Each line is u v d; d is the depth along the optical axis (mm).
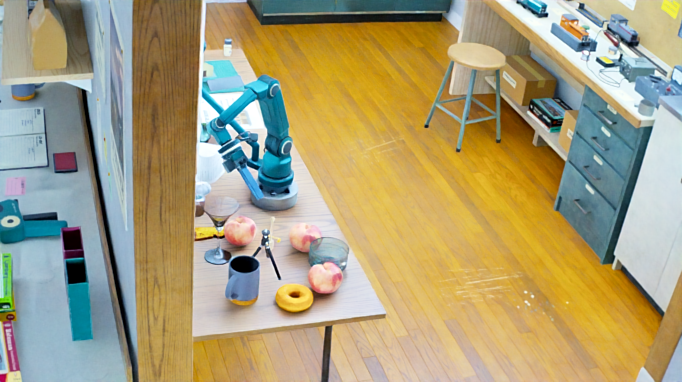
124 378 1996
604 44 4407
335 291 2569
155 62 1514
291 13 6144
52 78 2533
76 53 2670
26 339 2063
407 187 4556
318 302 2521
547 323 3738
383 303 3757
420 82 5635
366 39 6141
